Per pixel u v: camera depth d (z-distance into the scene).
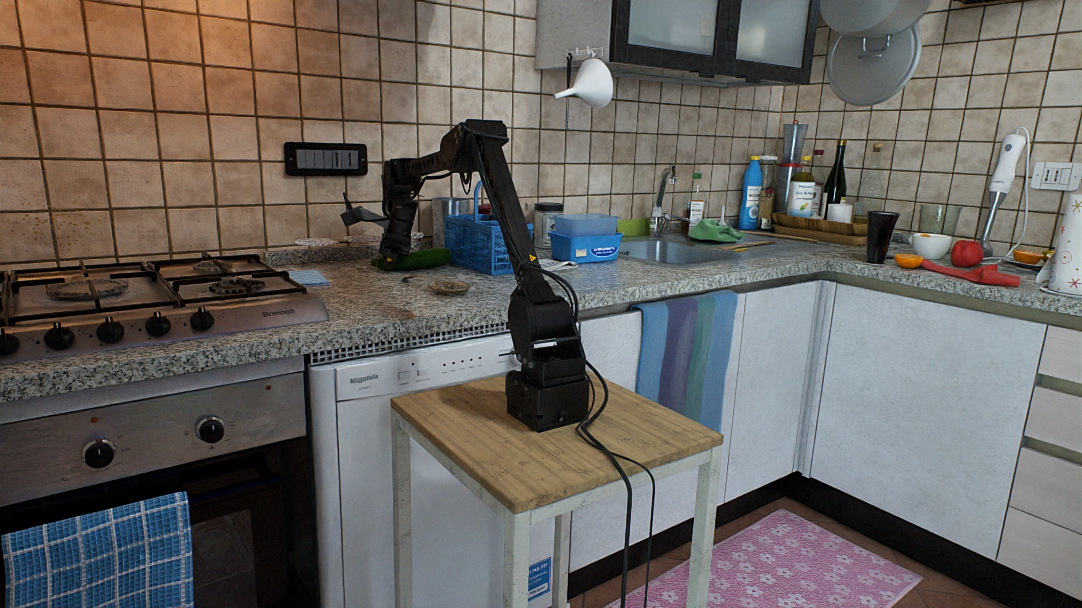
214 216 1.586
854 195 2.565
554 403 0.995
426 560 1.370
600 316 1.568
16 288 1.154
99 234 1.461
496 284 1.545
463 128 1.146
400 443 1.102
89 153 1.421
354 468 1.226
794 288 1.998
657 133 2.386
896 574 1.955
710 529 1.035
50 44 1.348
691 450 0.966
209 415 1.077
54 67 1.359
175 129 1.502
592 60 1.777
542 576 1.584
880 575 1.948
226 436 1.100
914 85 2.350
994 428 1.750
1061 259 1.624
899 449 1.955
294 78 1.626
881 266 1.939
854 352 2.027
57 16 1.345
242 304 1.150
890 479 1.987
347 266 1.694
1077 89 1.999
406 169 1.530
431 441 0.980
